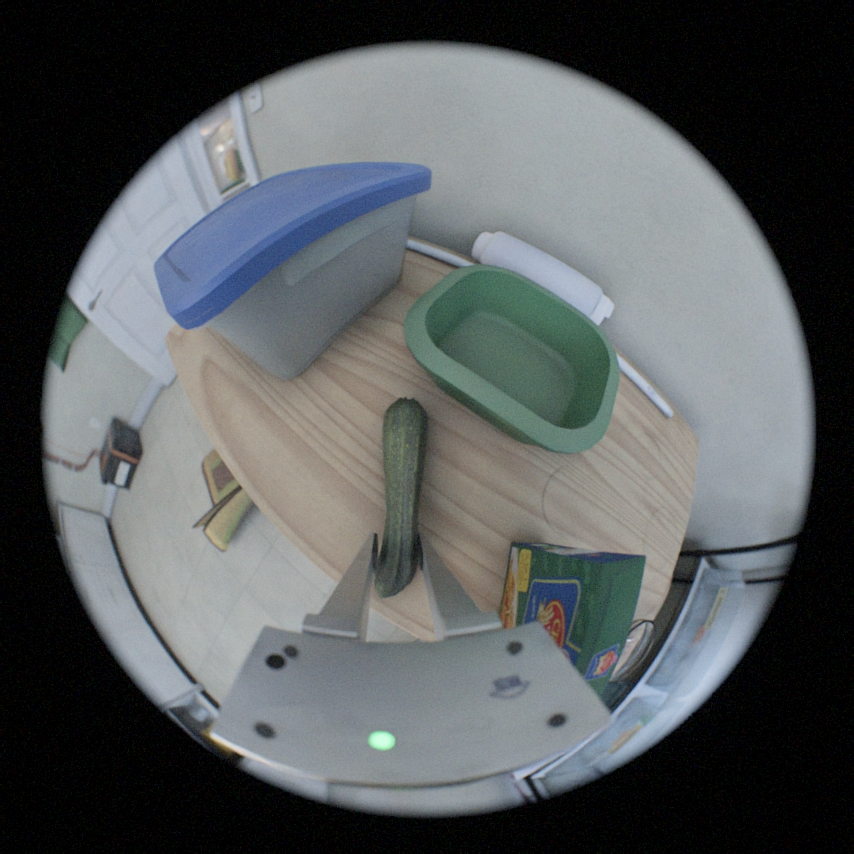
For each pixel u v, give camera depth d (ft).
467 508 0.706
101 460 1.716
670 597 1.873
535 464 0.755
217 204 1.946
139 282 1.449
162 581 2.069
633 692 0.645
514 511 0.705
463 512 0.702
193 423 3.200
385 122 0.500
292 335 0.888
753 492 0.524
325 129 0.556
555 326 0.784
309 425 0.768
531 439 0.559
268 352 0.860
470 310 0.886
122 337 1.634
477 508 0.706
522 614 0.457
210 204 1.794
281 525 0.658
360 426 0.774
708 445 0.837
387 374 0.836
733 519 0.789
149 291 1.809
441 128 0.488
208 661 1.647
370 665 0.183
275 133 0.528
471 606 0.328
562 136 0.307
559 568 0.385
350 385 0.819
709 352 0.559
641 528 0.679
